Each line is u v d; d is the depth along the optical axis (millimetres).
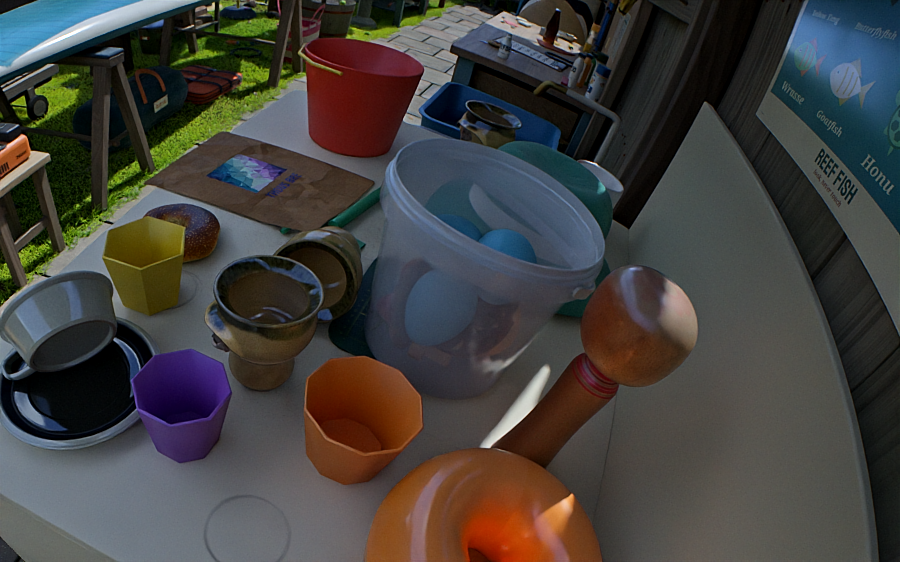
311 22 2394
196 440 423
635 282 247
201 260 554
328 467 435
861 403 154
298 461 466
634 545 358
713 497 271
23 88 2146
